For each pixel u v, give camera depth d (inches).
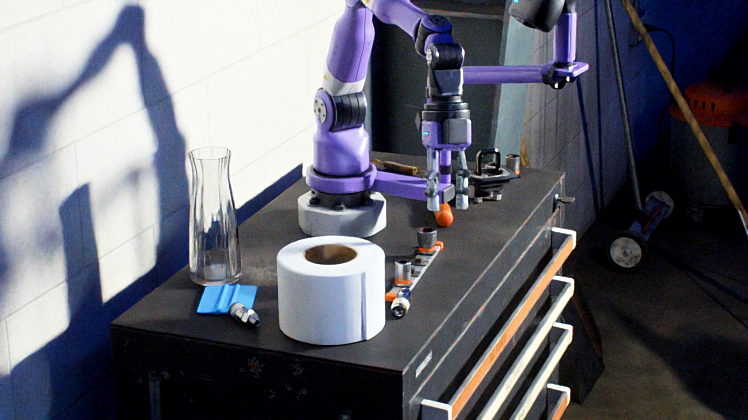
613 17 207.39
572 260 197.26
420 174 109.20
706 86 206.20
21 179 82.86
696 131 170.33
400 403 79.04
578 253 199.61
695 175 206.37
